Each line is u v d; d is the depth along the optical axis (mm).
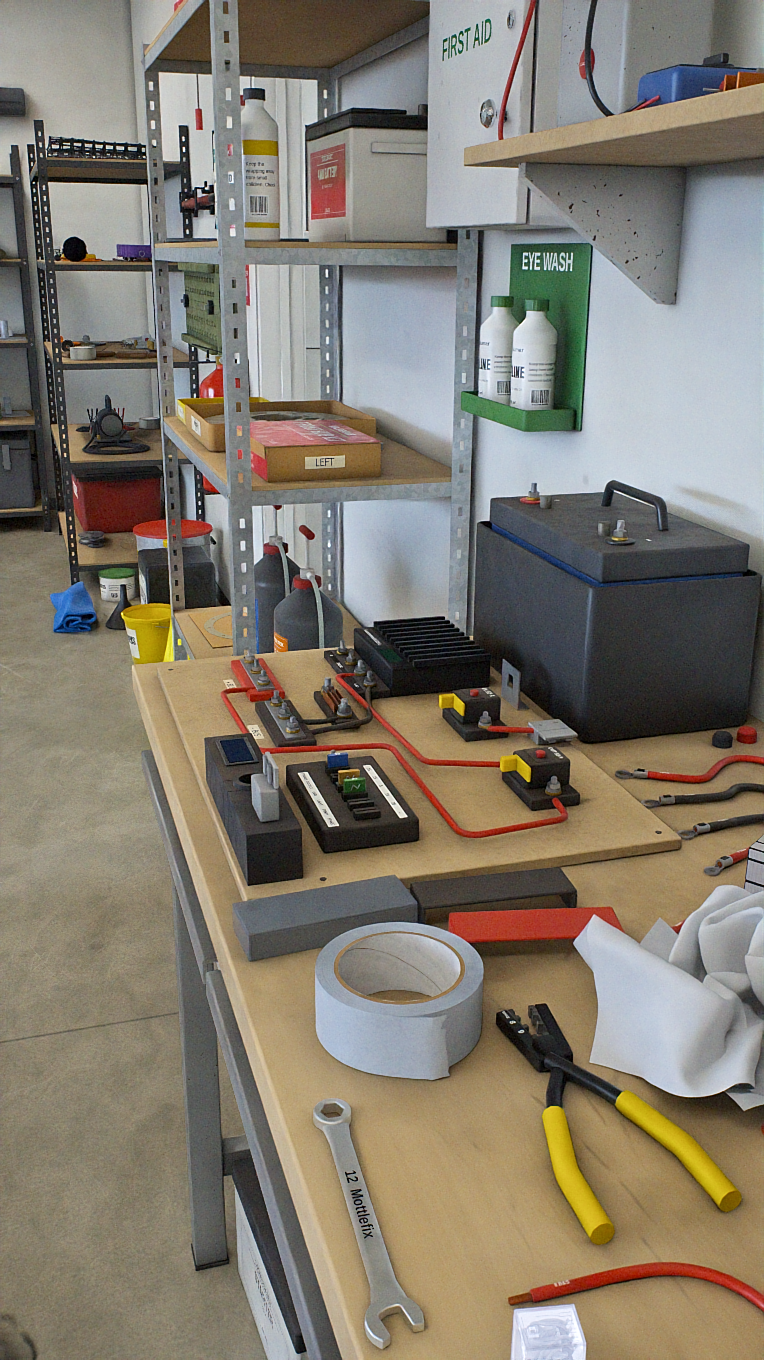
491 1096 739
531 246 1801
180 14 2064
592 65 1266
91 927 2628
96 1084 2133
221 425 2315
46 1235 1805
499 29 1536
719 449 1376
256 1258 1592
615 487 1410
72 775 3387
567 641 1280
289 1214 757
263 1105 778
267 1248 1531
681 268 1418
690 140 1062
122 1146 1986
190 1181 1713
